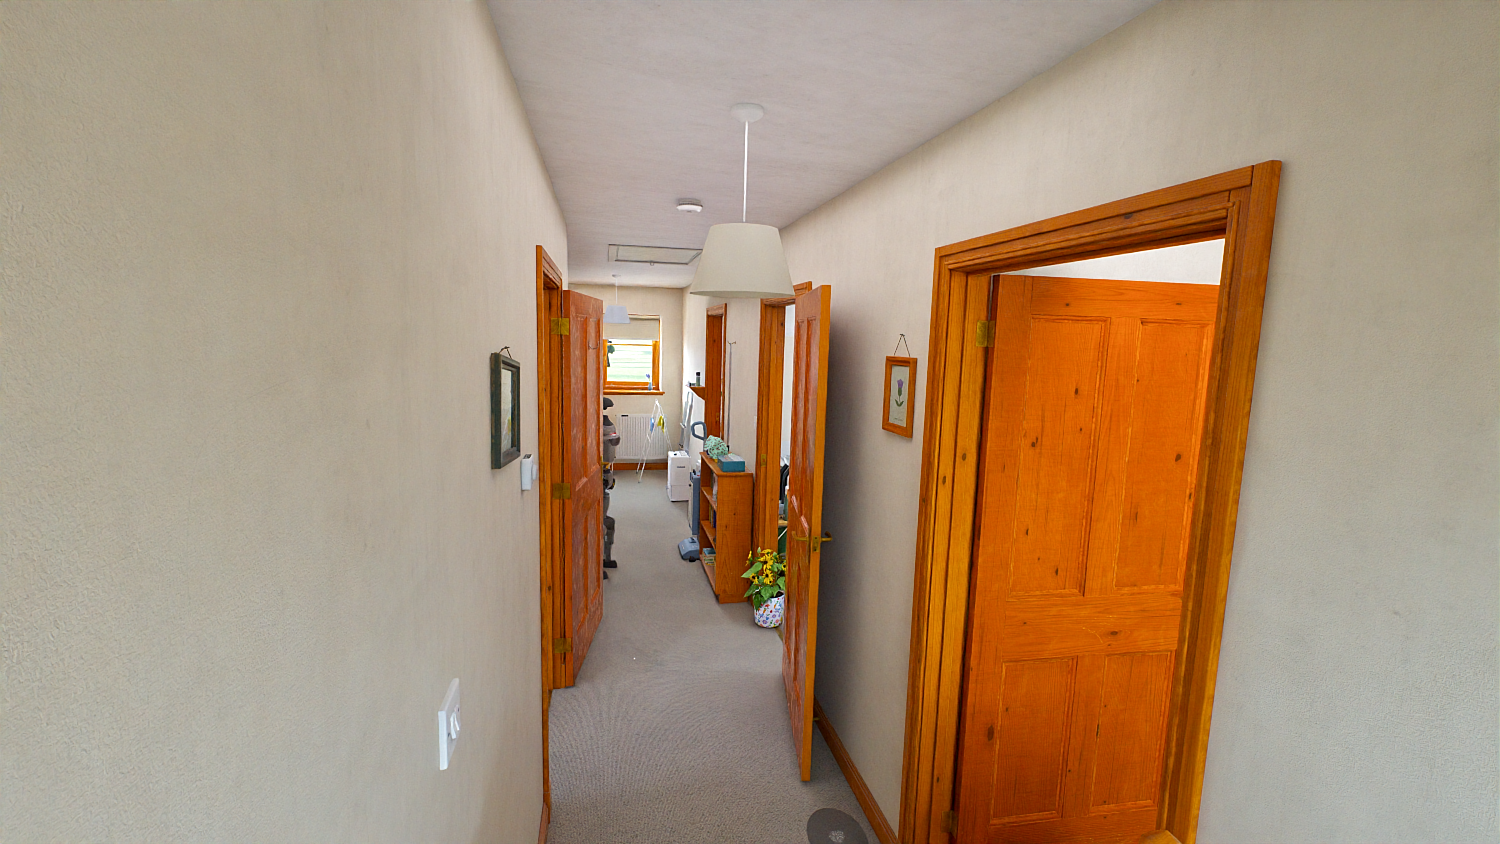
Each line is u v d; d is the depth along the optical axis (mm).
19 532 250
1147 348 1970
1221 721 1041
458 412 994
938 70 1473
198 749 360
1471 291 739
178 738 343
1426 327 780
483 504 1197
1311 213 908
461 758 1014
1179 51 1117
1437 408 770
